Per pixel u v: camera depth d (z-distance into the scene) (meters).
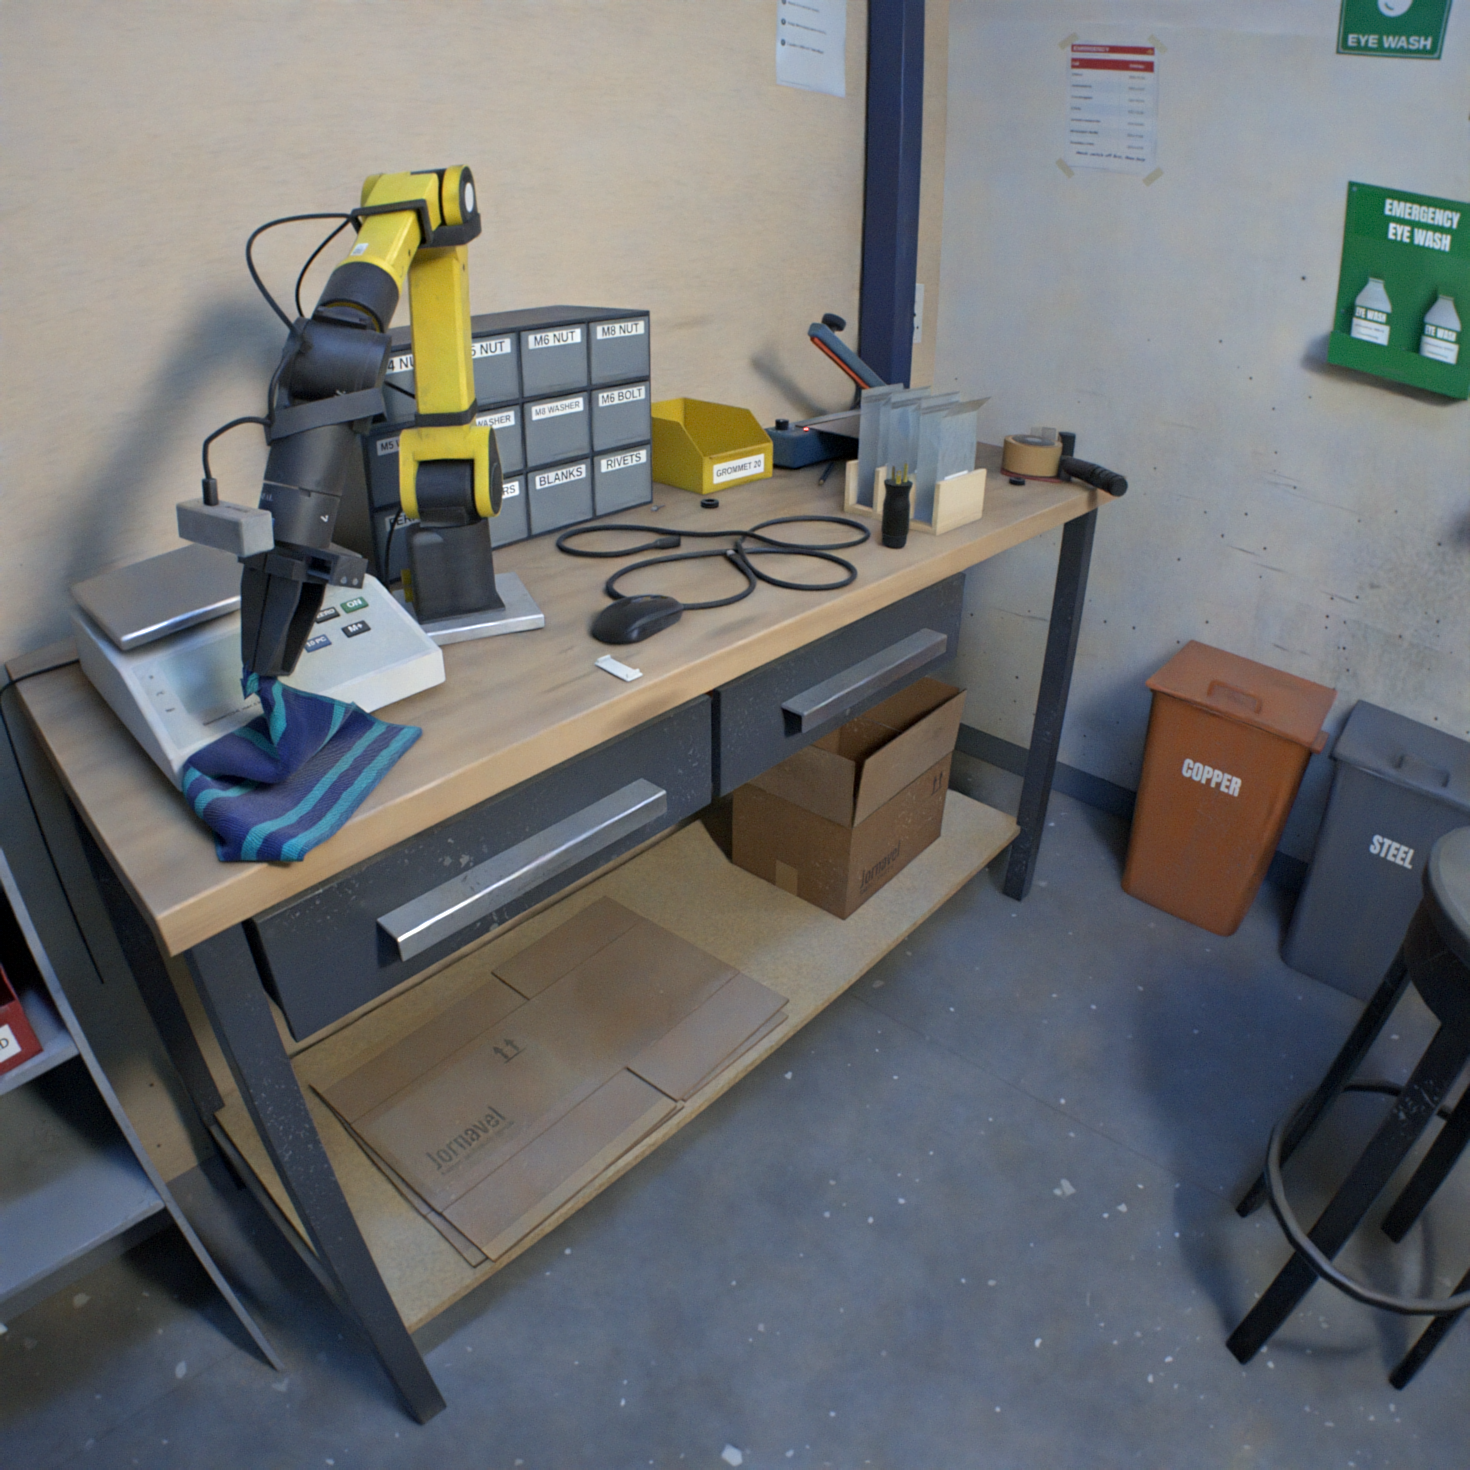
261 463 1.153
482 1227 1.151
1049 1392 1.118
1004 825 1.980
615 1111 1.329
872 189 1.788
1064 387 2.029
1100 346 1.934
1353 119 1.370
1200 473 1.892
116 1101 0.827
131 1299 1.159
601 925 1.677
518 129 1.231
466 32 1.101
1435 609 1.634
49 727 0.809
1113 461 2.018
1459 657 1.628
